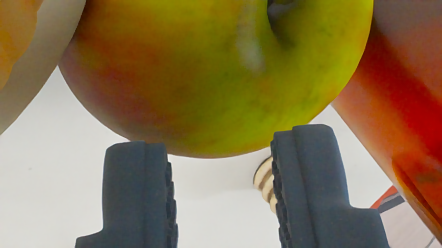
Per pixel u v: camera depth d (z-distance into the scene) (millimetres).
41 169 324
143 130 237
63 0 217
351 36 244
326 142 187
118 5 221
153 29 219
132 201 177
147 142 244
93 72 231
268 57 230
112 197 179
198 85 224
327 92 246
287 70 237
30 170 322
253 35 225
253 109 234
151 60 222
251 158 374
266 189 376
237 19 221
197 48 220
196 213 381
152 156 188
